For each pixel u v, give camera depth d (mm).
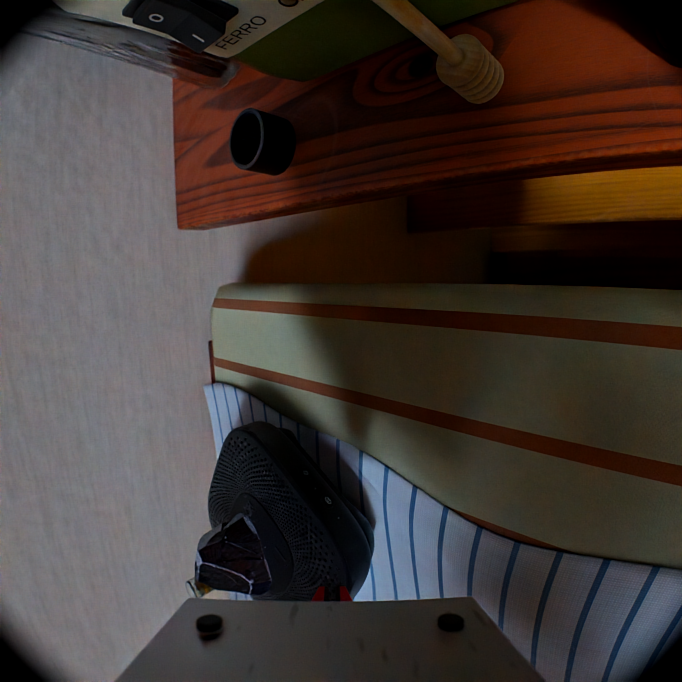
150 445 366
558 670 163
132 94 315
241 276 423
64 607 311
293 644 77
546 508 162
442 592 204
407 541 215
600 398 143
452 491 192
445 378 186
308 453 261
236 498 247
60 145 280
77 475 318
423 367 193
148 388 360
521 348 161
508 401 167
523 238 876
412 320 194
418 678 64
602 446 144
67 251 296
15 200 263
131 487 355
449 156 178
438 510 198
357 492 236
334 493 217
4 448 274
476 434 180
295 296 251
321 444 251
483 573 185
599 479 146
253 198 278
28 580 288
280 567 223
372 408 219
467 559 190
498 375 169
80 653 321
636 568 137
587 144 140
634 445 136
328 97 219
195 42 143
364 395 222
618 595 143
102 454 333
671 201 405
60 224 290
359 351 220
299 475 214
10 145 254
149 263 348
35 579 293
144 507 366
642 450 134
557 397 153
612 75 128
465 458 185
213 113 297
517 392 164
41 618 295
